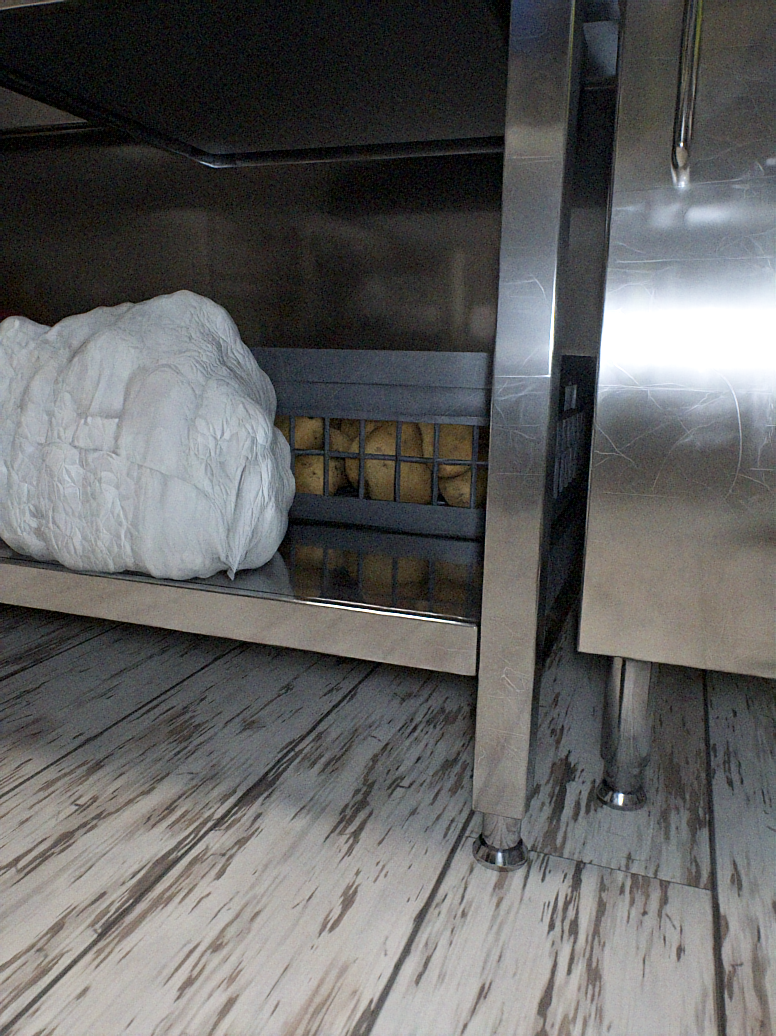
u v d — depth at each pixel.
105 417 0.665
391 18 0.644
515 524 0.556
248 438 0.662
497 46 0.697
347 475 0.975
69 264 1.508
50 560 0.724
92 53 0.737
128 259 1.464
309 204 1.332
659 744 0.817
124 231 1.457
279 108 0.891
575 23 0.491
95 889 0.579
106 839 0.637
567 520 0.957
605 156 1.170
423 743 0.807
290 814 0.678
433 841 0.645
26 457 0.678
